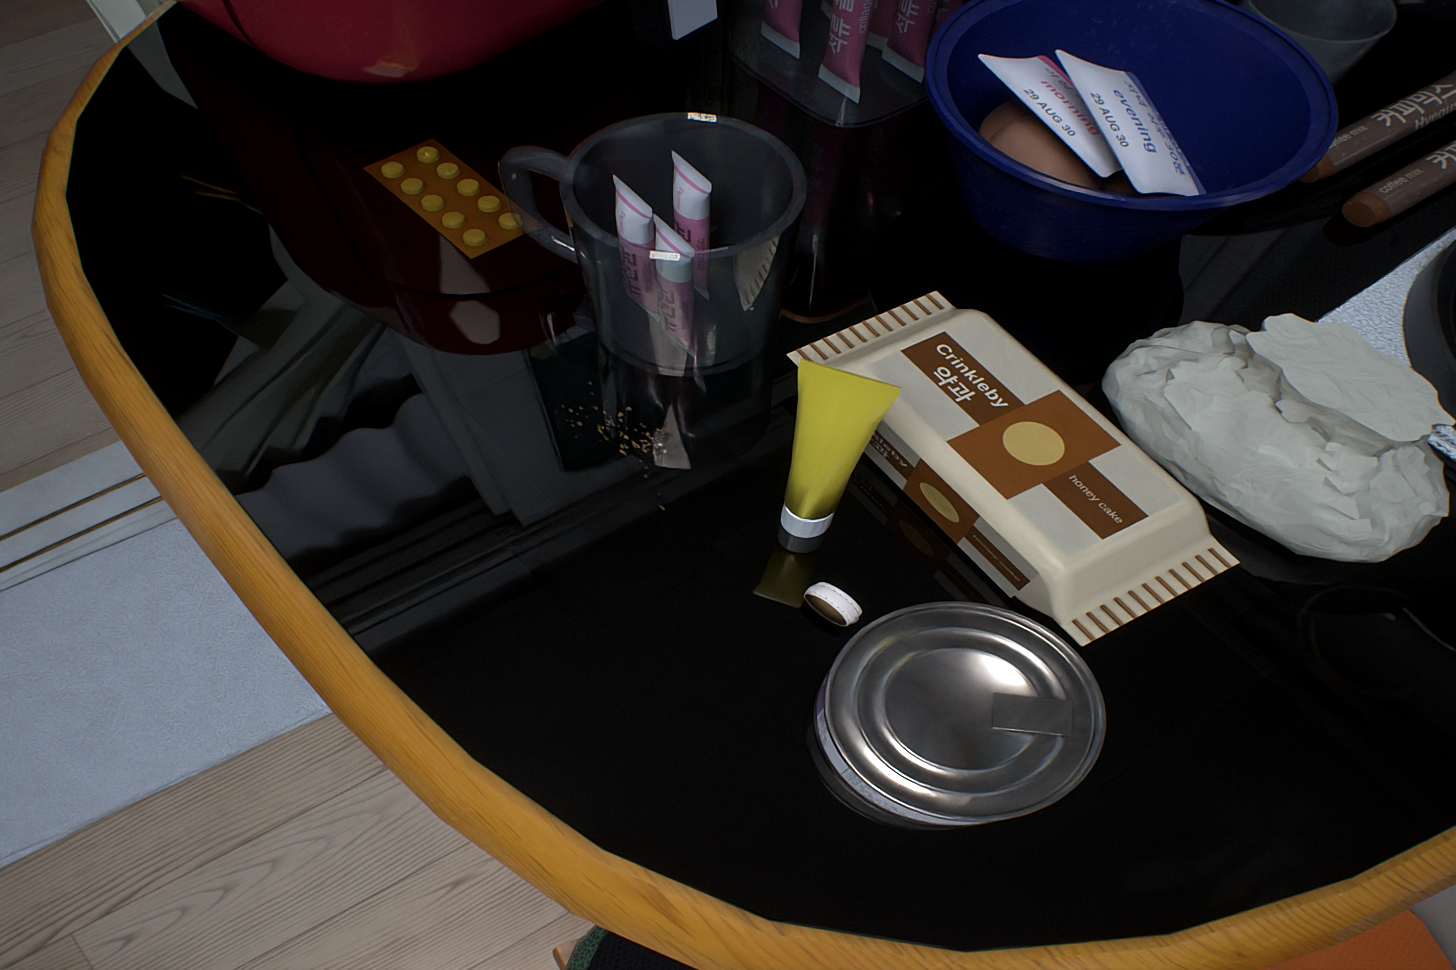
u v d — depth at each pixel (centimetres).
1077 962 35.9
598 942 60.4
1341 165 51.1
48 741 105.5
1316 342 38.6
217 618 112.1
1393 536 39.9
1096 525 37.9
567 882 37.2
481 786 38.1
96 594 112.9
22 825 101.4
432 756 38.6
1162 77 49.6
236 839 102.6
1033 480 38.7
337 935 98.8
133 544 115.9
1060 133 42.4
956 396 40.3
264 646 110.9
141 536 116.4
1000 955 35.8
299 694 108.4
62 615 111.7
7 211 138.3
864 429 32.8
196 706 107.7
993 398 40.3
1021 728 35.7
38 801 102.6
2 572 114.5
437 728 38.9
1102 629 38.5
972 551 41.1
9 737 105.5
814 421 33.2
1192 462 42.1
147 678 108.9
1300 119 44.5
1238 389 40.1
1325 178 51.4
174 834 102.6
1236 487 41.1
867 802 37.4
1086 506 38.3
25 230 136.9
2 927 98.0
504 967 98.0
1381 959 51.8
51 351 128.2
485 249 48.7
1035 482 38.6
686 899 36.4
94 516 117.9
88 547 116.2
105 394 46.3
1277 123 45.9
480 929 99.5
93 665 109.4
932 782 35.0
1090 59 49.8
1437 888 38.8
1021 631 37.5
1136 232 44.6
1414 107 52.5
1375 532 39.7
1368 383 37.8
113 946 97.6
